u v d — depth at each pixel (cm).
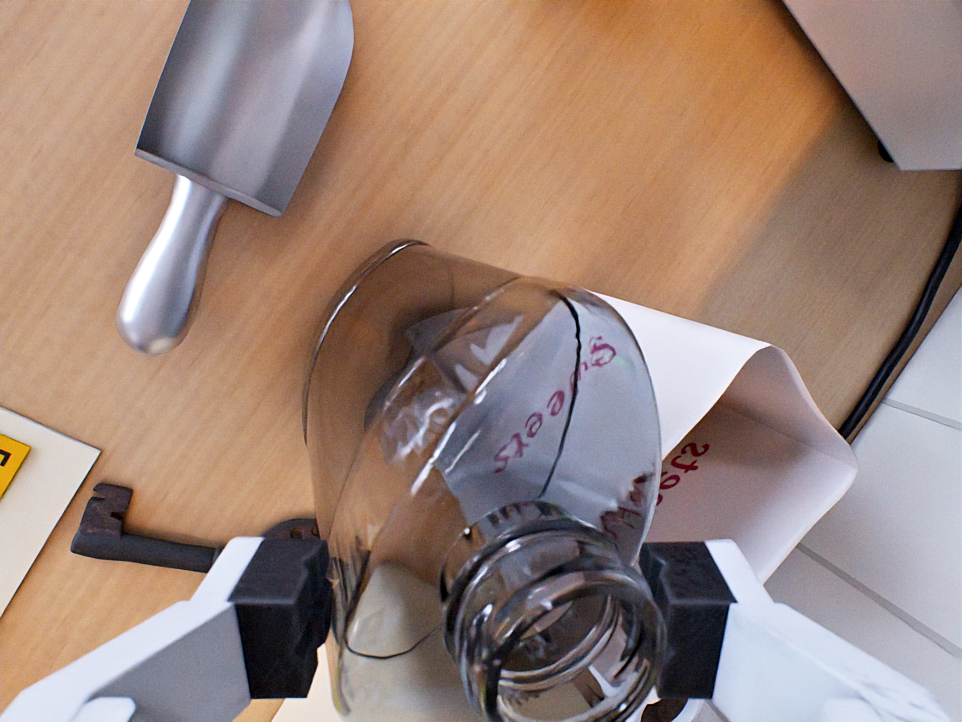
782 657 7.6
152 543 22.7
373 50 22.0
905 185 32.3
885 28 23.2
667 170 27.2
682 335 18.4
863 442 35.0
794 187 29.8
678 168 27.3
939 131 26.0
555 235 26.1
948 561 28.3
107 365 21.5
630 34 25.1
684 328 18.6
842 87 29.3
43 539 21.9
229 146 20.9
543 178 25.3
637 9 24.9
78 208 20.1
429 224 24.2
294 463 24.7
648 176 26.9
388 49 22.1
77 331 20.9
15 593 22.2
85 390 21.4
